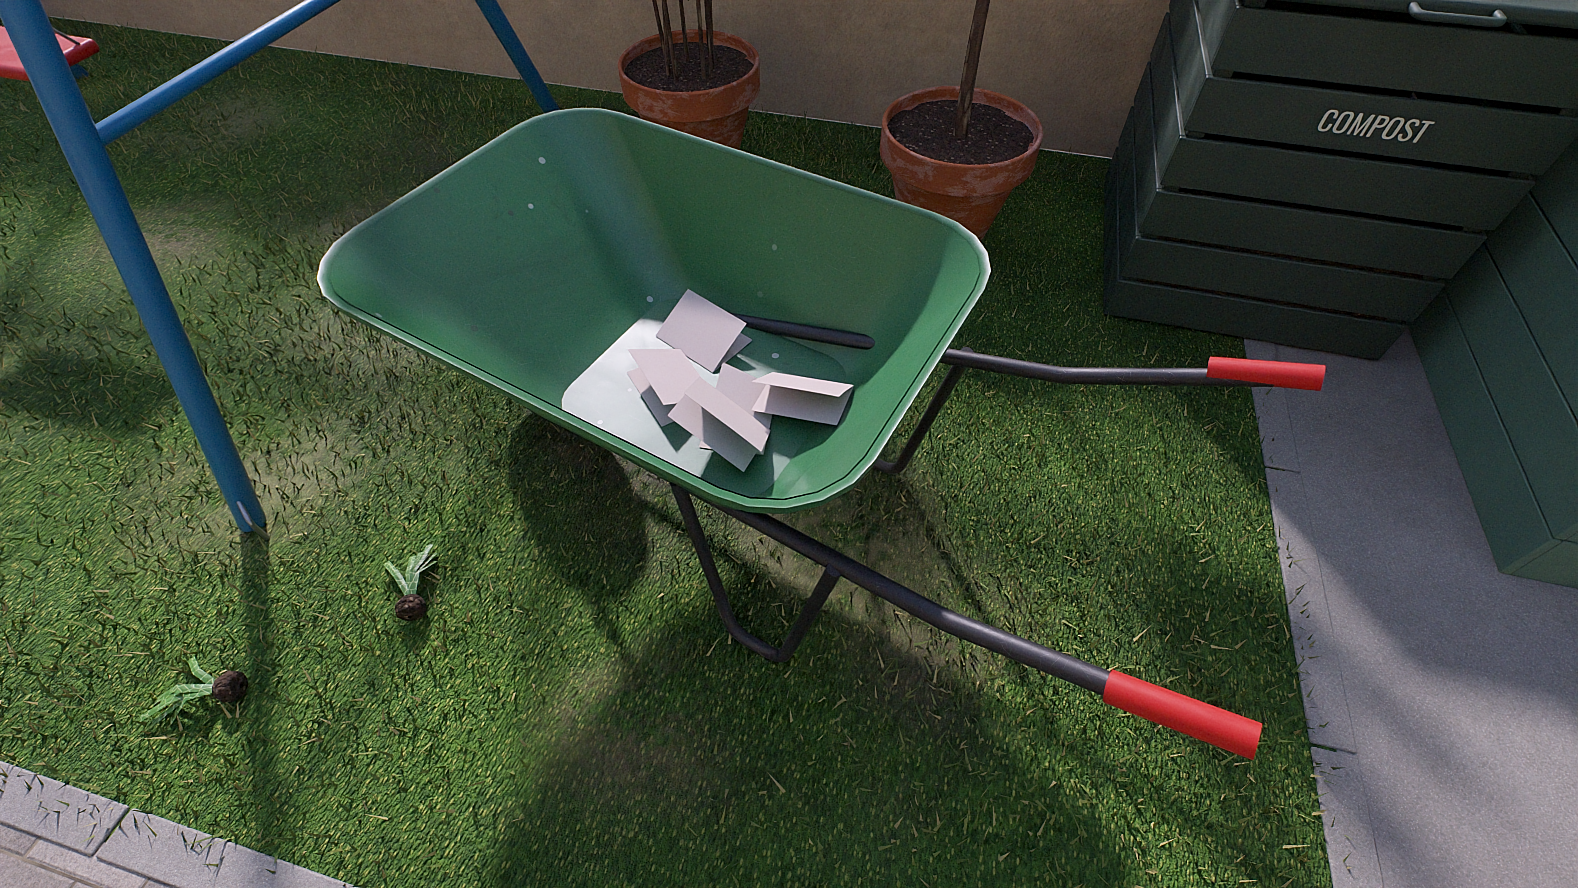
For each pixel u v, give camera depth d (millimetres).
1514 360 1428
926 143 1741
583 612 1318
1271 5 1732
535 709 1210
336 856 1078
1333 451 1540
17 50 988
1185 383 1010
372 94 2528
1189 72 1471
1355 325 1642
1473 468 1474
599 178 1317
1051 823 1099
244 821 1102
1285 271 1589
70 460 1538
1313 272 1574
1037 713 1203
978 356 1143
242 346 1751
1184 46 1554
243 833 1097
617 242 1328
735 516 1009
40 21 984
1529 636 1283
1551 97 1232
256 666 1258
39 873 1065
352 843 1088
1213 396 1639
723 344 1235
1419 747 1168
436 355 918
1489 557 1381
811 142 2320
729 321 1244
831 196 1161
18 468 1526
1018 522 1434
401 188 2167
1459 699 1215
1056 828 1097
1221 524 1429
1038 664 774
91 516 1451
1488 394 1478
